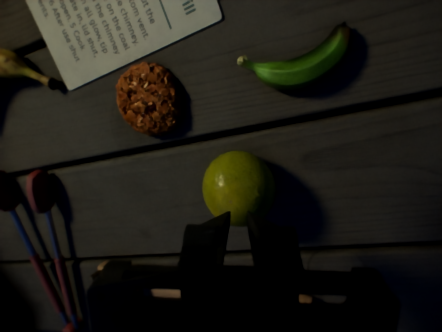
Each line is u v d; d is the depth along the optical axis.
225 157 0.318
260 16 0.307
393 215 0.331
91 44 0.370
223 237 0.248
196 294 0.177
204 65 0.340
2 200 0.478
